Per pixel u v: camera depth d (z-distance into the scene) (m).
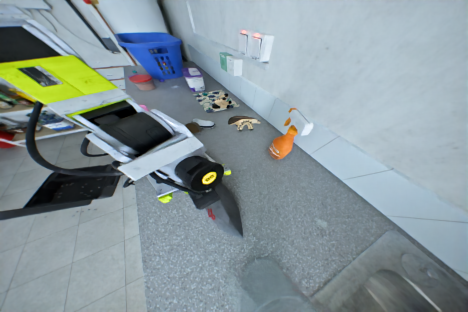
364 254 0.274
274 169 0.415
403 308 0.291
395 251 0.280
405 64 0.197
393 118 0.238
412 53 0.187
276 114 0.510
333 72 0.283
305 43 0.302
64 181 1.133
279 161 0.438
